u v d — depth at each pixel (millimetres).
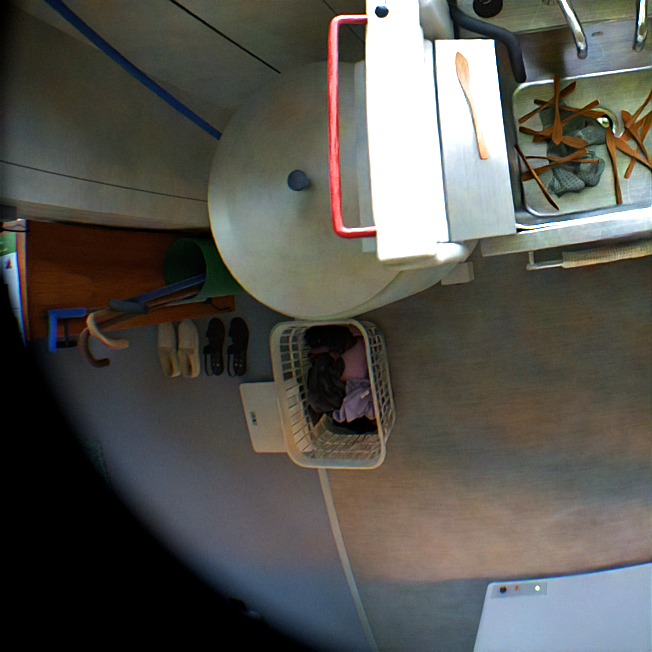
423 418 1482
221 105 1305
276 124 831
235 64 1069
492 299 1590
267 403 1457
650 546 1350
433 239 509
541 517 1388
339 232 480
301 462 1216
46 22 650
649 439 1461
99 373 1461
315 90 849
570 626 1018
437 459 1443
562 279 1607
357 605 1258
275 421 1440
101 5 679
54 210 695
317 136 823
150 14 765
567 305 1584
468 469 1435
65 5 601
